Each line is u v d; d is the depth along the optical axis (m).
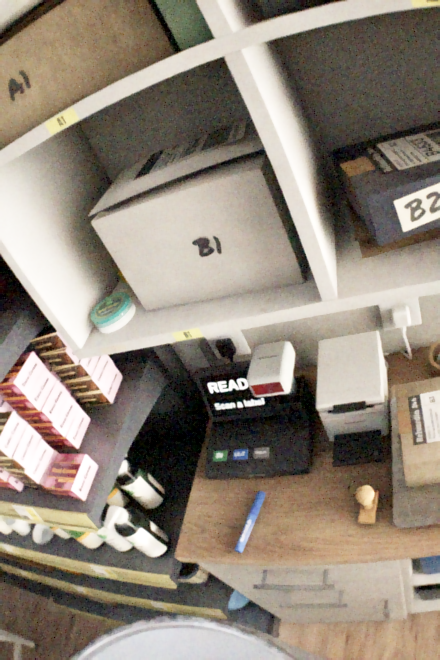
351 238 0.574
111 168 0.767
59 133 0.657
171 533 0.945
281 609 1.106
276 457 0.839
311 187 0.487
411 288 0.462
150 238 0.551
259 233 0.507
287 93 0.503
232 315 0.555
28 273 0.569
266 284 0.557
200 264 0.562
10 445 0.693
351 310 0.887
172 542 0.925
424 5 0.254
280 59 0.539
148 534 0.854
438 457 0.602
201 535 0.803
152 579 0.882
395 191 0.423
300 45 0.554
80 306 0.662
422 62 0.523
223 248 0.536
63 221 0.650
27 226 0.576
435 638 1.063
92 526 0.700
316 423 0.896
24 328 0.642
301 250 0.545
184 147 0.560
